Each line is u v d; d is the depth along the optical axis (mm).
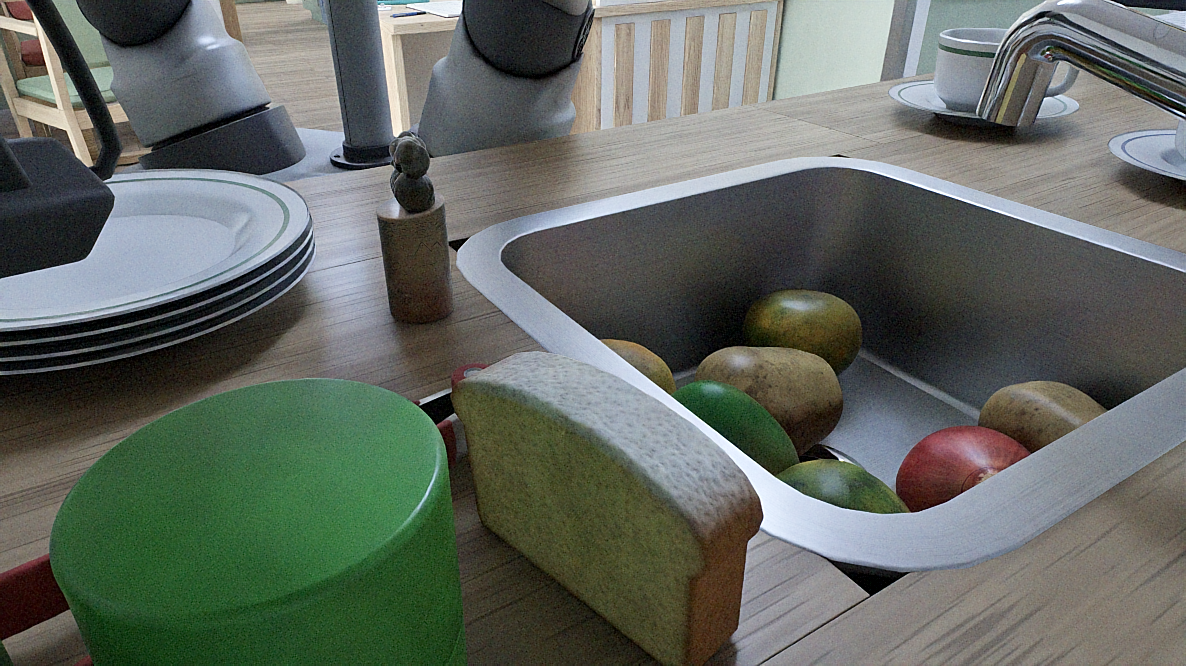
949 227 514
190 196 415
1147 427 288
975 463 376
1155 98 262
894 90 705
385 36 2333
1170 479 264
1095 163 569
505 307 371
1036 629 211
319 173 821
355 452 142
